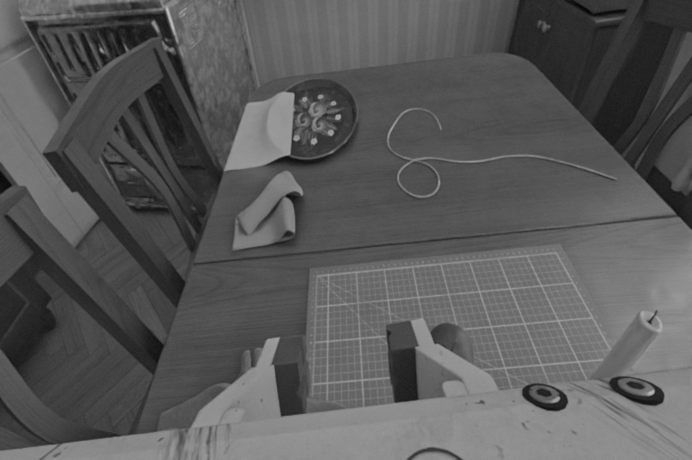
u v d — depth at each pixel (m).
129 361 1.338
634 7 0.788
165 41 1.338
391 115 0.859
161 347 0.639
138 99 0.740
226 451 0.064
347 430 0.064
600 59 1.418
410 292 0.511
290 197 0.686
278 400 0.105
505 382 0.415
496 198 0.629
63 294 1.594
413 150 0.752
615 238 0.545
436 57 2.107
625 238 0.543
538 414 0.061
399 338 0.107
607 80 0.869
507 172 0.674
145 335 0.606
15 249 0.435
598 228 0.561
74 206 1.772
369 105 0.903
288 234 0.614
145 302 1.519
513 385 0.412
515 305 0.481
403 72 1.014
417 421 0.063
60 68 1.491
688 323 0.445
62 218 1.710
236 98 1.785
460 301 0.494
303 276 0.553
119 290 1.578
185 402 0.425
